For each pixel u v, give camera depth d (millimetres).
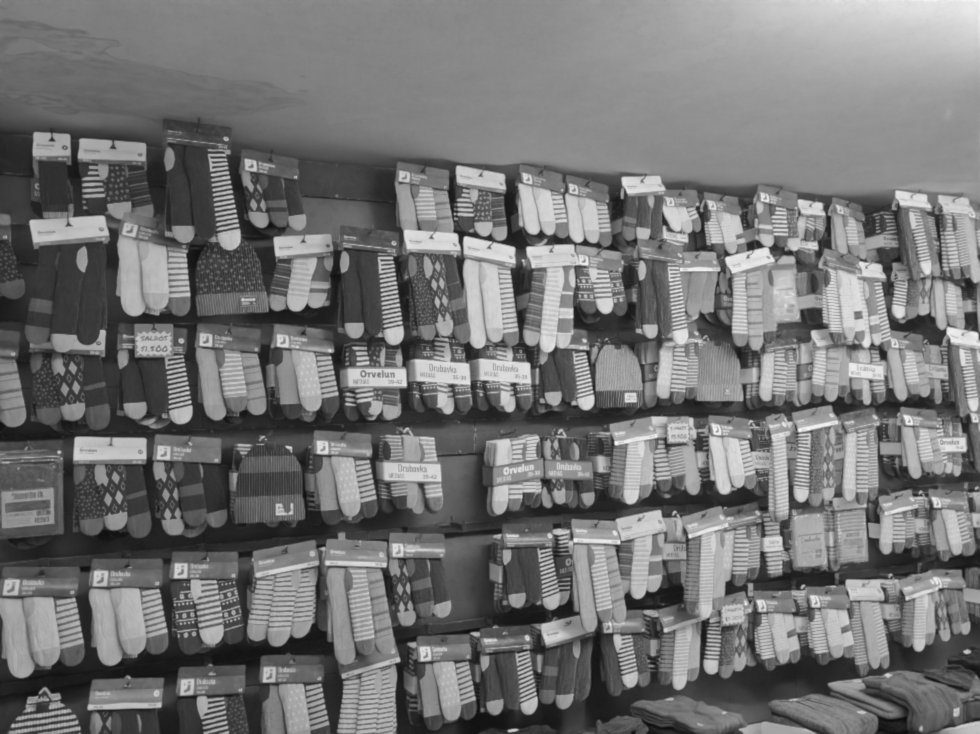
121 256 2577
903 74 2471
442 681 2904
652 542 3262
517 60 2266
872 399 3819
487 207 3137
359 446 2881
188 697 2631
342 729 2802
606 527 3111
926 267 3760
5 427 2548
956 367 3827
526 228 3129
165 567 2776
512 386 3151
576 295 3219
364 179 3107
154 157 2838
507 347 3130
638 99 2575
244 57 2195
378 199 3122
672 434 3351
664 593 3484
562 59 2270
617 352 3308
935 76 2498
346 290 2832
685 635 3281
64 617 2519
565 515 3296
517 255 3322
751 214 3677
